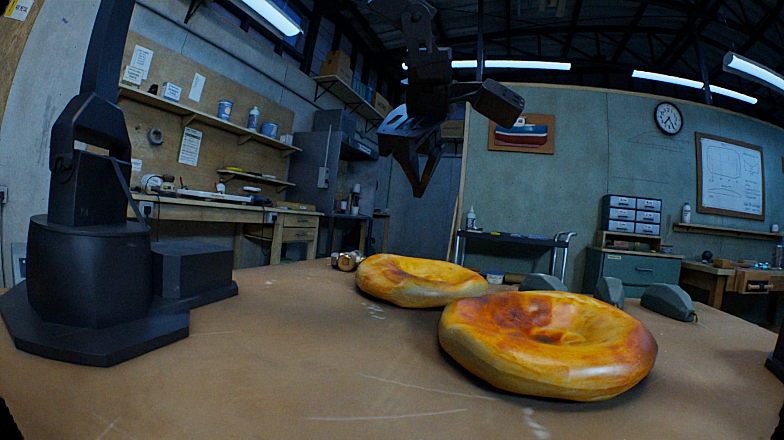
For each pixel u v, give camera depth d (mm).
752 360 161
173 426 110
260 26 2534
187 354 185
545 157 2385
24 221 892
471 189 2580
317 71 3649
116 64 203
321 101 3659
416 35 267
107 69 189
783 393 66
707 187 1842
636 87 4626
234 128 2284
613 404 166
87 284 150
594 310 280
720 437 85
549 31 3797
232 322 265
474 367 207
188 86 1933
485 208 2530
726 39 2689
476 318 272
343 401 173
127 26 208
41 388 73
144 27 1483
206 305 293
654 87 4419
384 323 332
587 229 2232
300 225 2657
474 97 289
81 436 67
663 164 2022
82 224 166
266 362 205
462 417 165
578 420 154
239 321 271
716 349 220
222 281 339
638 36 3718
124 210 232
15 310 106
